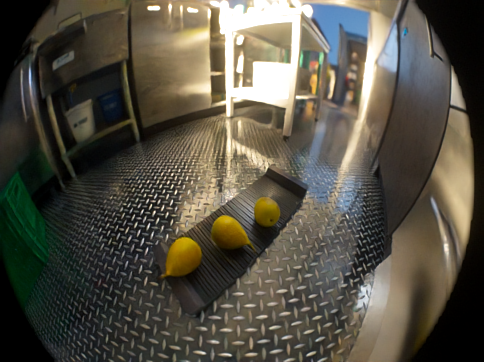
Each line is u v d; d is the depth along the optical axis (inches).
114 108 29.60
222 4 31.37
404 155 9.40
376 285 7.74
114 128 26.98
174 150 29.65
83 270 9.09
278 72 35.63
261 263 12.64
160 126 38.35
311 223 15.88
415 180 6.14
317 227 15.36
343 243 13.23
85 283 8.11
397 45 7.95
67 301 5.24
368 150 34.17
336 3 38.09
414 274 2.64
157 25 21.54
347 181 21.99
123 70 22.57
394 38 8.30
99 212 15.97
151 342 6.37
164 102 33.65
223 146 30.68
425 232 3.05
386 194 12.65
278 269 12.07
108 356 3.57
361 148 34.59
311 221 16.10
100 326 5.55
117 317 7.04
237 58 47.21
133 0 13.30
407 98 8.59
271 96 32.29
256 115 50.27
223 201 18.85
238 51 45.29
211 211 17.56
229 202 17.38
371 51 41.48
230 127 39.77
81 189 19.42
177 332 7.58
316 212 17.12
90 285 8.23
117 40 17.24
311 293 9.86
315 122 49.37
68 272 7.88
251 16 23.94
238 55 46.22
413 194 6.08
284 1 35.01
